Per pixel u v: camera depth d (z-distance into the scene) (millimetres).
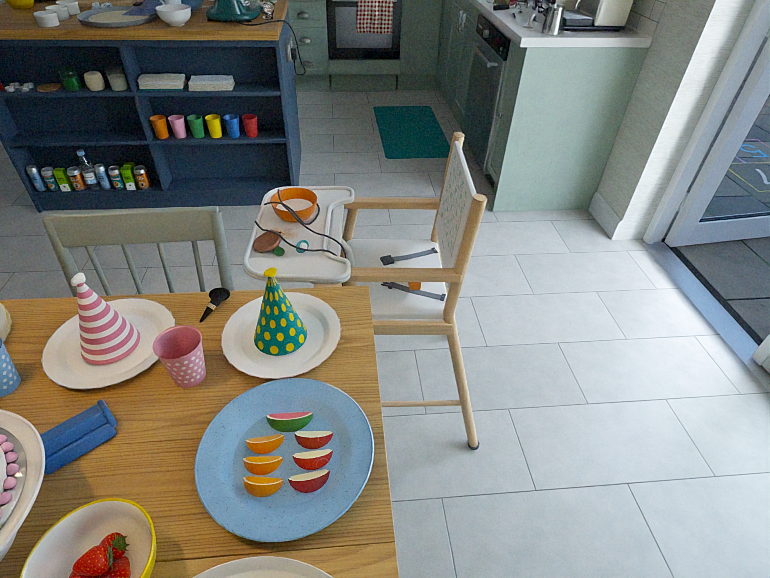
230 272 1127
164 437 762
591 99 2323
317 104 3892
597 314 2089
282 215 1292
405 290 1353
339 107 3854
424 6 3738
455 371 1392
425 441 1599
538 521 1409
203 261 2301
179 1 2175
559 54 2169
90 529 626
